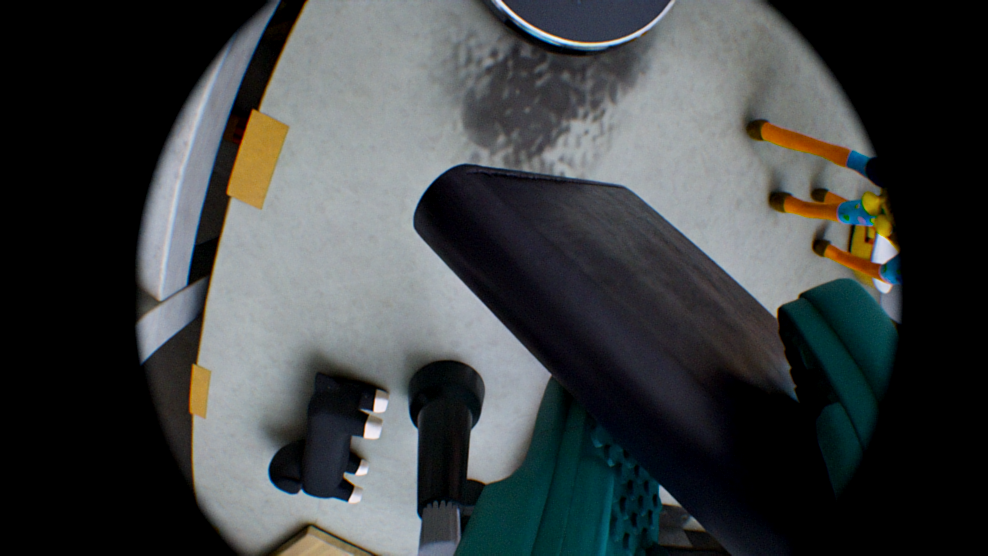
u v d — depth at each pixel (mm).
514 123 174
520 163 183
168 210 150
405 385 225
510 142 177
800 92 188
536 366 235
